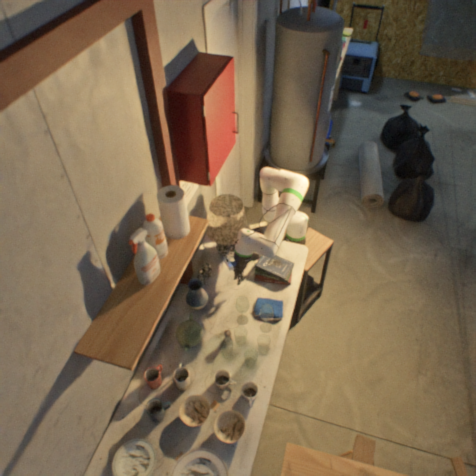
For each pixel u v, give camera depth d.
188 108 1.830
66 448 1.644
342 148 4.812
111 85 1.421
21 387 1.297
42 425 1.451
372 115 5.315
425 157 4.210
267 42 3.393
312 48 3.015
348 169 4.538
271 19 3.361
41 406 1.422
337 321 3.213
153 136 1.790
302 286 2.866
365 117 5.282
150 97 1.654
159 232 1.730
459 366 2.959
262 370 2.158
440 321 3.214
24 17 1.010
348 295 3.382
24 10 1.006
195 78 1.877
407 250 3.721
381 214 4.044
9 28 0.976
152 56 1.546
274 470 2.500
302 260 2.674
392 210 3.963
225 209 2.604
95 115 1.369
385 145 4.853
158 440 1.922
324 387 2.852
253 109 3.355
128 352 1.532
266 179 2.430
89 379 1.707
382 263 3.616
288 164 3.784
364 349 3.050
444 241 3.797
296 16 3.081
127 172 1.648
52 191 1.244
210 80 1.864
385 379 2.892
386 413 2.732
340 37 3.078
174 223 1.852
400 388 2.848
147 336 1.578
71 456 1.696
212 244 2.770
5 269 1.127
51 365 1.428
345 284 3.459
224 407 2.027
